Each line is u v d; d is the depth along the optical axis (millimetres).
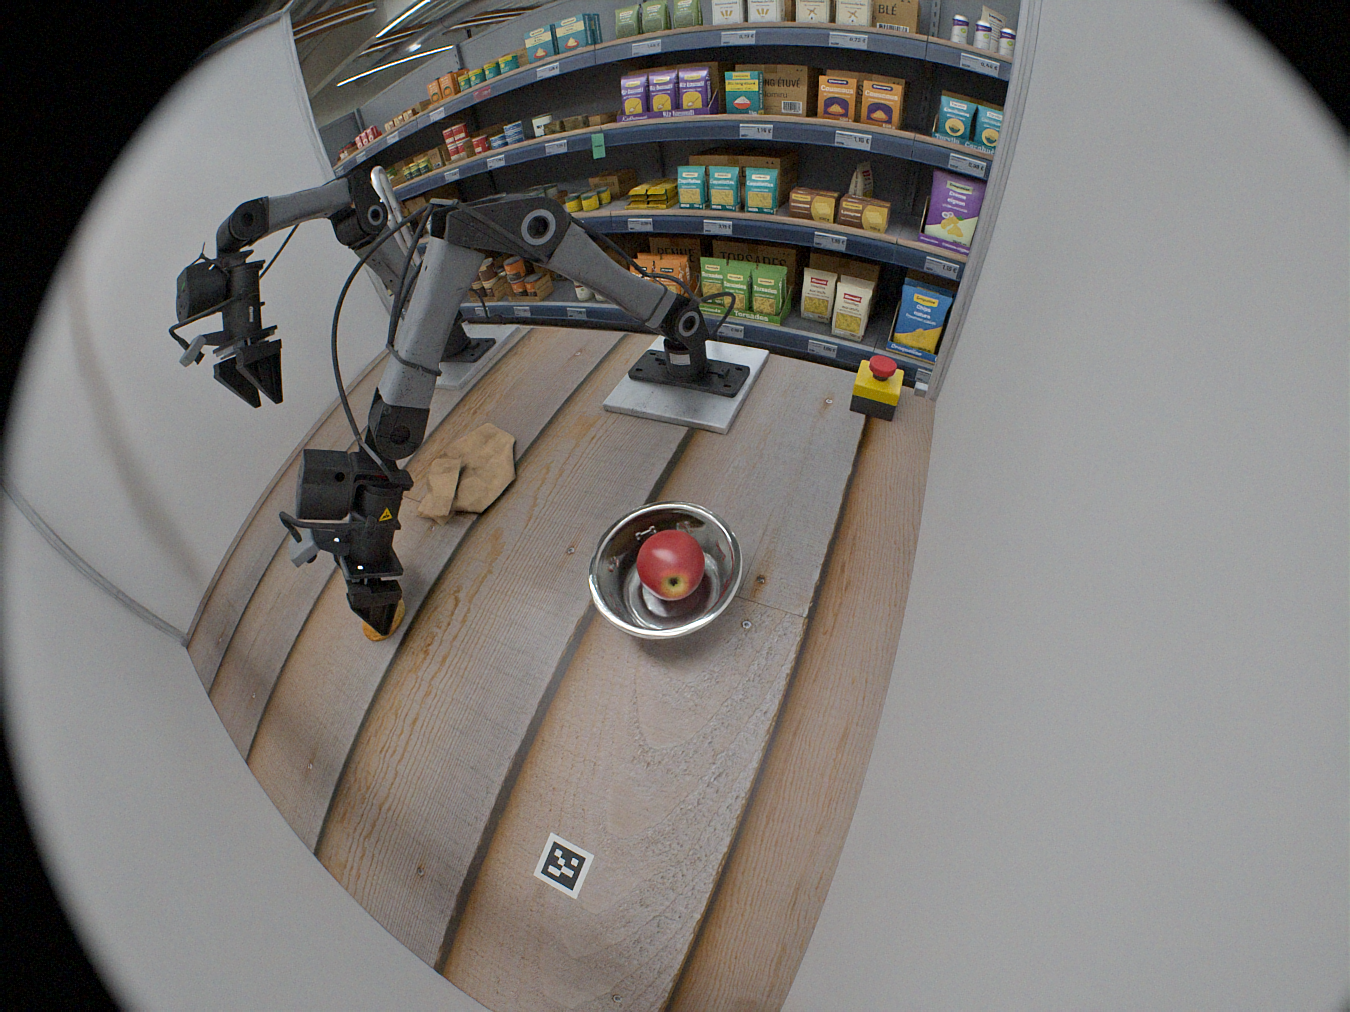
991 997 90
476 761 419
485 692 456
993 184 340
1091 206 143
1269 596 52
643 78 971
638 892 362
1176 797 65
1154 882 59
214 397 450
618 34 795
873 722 436
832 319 1734
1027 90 217
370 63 2126
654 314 514
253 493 630
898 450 607
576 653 478
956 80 851
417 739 427
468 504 562
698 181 1319
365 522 383
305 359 655
